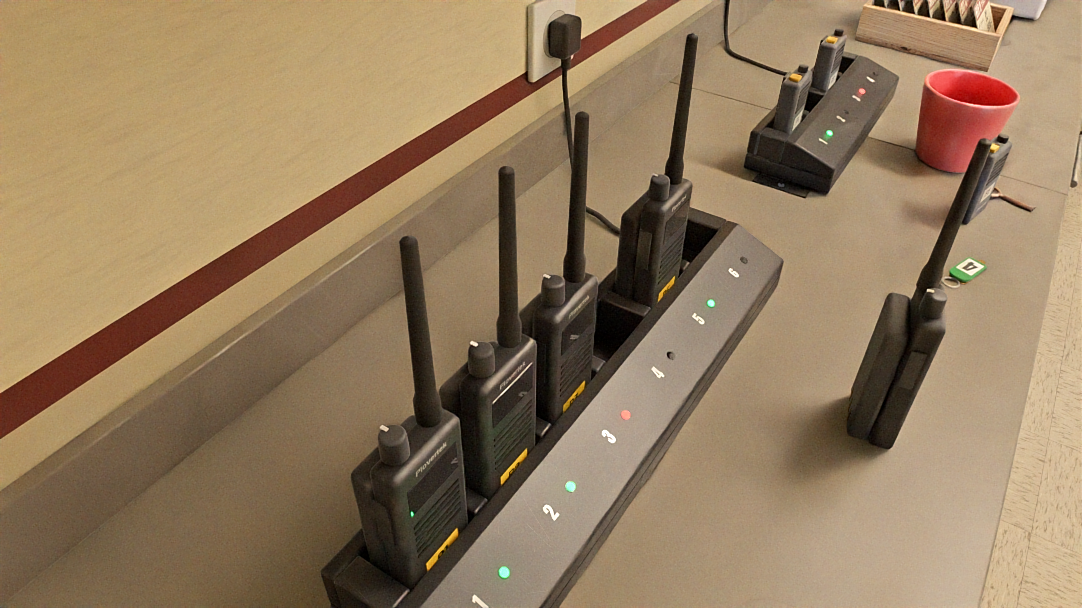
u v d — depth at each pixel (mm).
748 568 522
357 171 662
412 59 668
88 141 450
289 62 557
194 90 499
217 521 543
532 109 869
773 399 643
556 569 477
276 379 639
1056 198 900
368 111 646
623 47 1006
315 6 558
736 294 681
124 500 546
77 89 433
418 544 435
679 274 689
